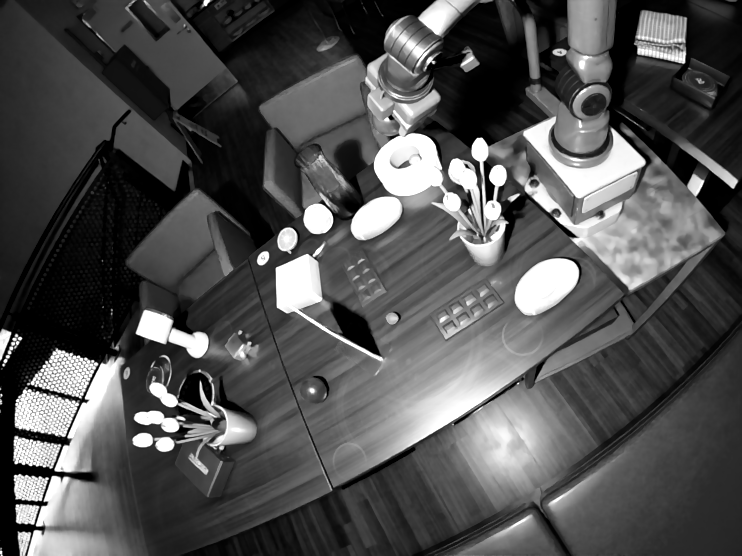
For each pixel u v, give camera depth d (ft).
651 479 2.025
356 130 4.345
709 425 1.975
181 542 2.138
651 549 1.776
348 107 4.376
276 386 2.435
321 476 2.019
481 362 1.965
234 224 4.485
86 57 8.213
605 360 4.472
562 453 4.188
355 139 4.273
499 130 7.017
